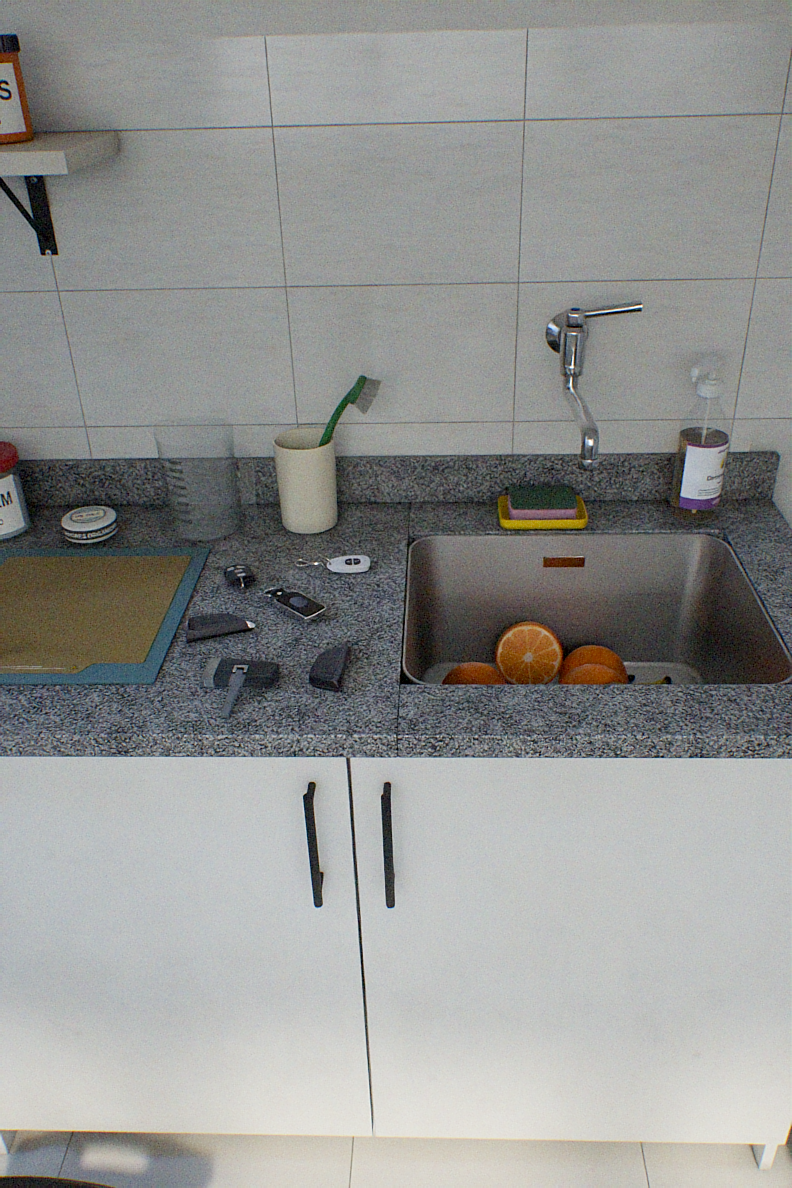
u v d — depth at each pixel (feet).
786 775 3.444
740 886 3.735
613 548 4.562
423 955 4.002
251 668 3.565
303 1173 4.879
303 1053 4.370
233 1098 4.566
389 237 4.275
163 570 4.287
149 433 4.789
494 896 3.809
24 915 3.960
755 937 3.878
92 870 3.812
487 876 3.754
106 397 4.701
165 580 4.210
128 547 4.520
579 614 4.733
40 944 4.049
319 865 3.754
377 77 3.956
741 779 3.460
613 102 3.973
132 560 4.375
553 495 4.610
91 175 4.186
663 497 4.793
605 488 4.778
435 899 3.829
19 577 4.267
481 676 4.360
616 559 4.588
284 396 4.667
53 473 4.839
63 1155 4.988
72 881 3.847
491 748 3.300
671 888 3.753
